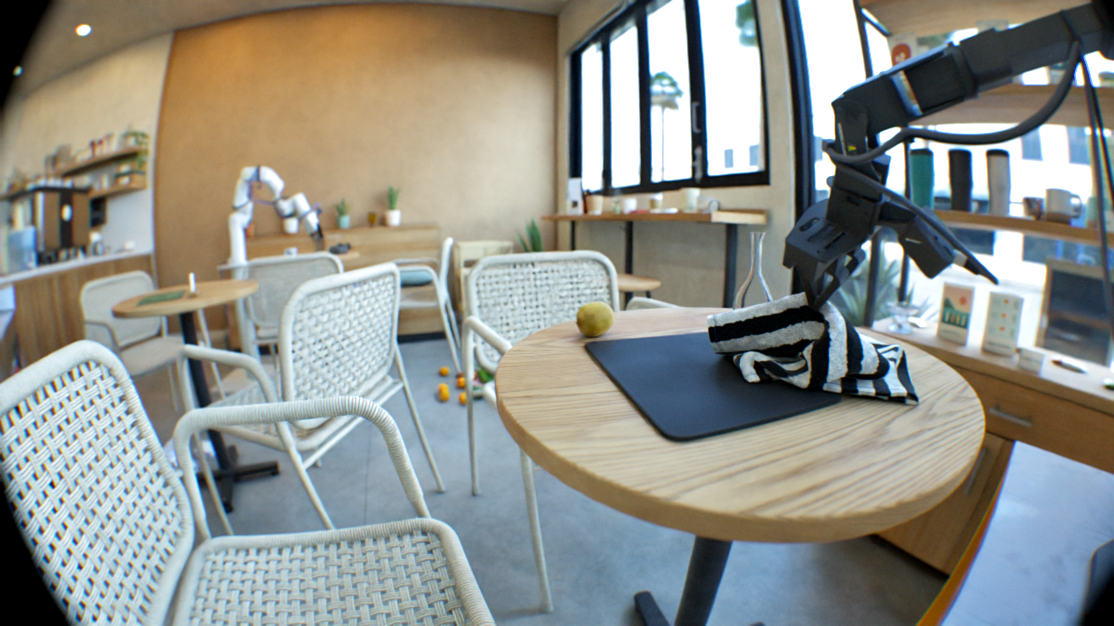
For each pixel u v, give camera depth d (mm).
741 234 1792
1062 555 99
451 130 3361
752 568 894
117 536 194
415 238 3266
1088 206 374
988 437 570
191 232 2494
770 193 1602
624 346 519
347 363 888
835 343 338
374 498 1188
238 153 2586
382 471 1355
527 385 404
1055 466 196
